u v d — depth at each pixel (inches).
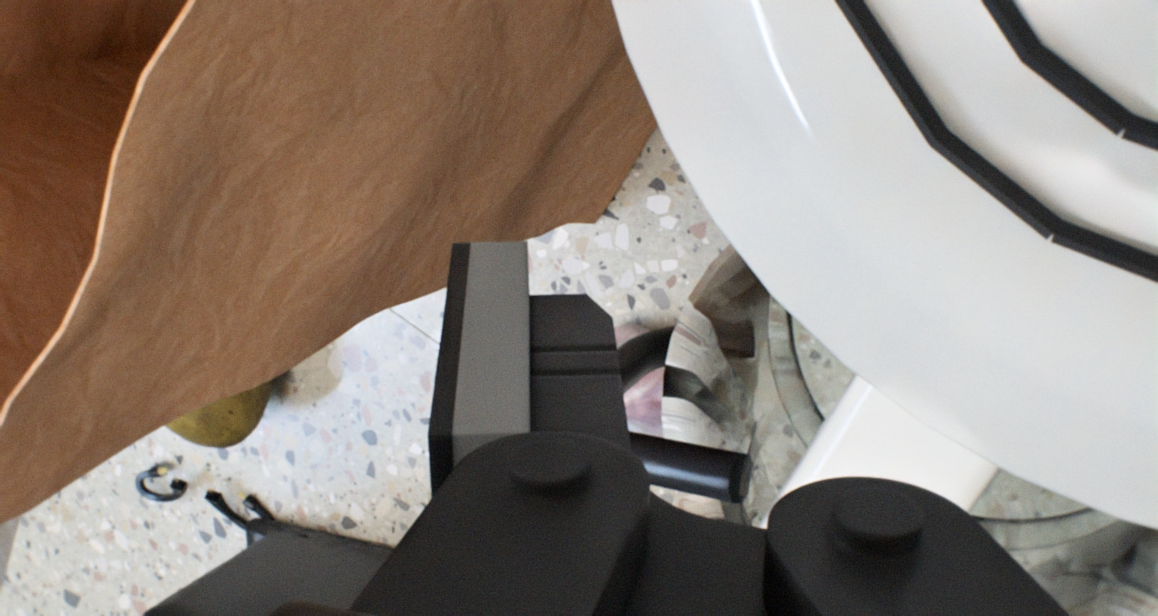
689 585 3.08
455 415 3.49
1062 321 6.73
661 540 3.24
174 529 31.69
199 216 11.86
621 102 20.46
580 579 2.77
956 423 8.21
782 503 3.02
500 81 15.39
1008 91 6.48
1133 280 6.49
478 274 4.33
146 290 11.82
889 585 2.74
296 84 11.54
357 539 29.05
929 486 10.40
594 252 24.33
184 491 30.43
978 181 6.59
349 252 14.82
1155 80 6.17
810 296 8.29
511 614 2.67
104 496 32.53
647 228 23.70
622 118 21.27
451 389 3.62
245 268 13.25
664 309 23.99
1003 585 2.74
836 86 6.91
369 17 11.89
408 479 27.90
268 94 11.34
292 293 14.69
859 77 6.83
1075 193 6.47
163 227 11.25
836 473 10.73
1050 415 7.34
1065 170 6.46
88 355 11.85
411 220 16.04
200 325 13.59
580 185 22.19
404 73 13.16
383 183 14.14
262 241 13.08
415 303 26.53
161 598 32.61
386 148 13.74
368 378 27.63
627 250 24.00
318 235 13.90
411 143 14.09
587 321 4.37
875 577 2.77
